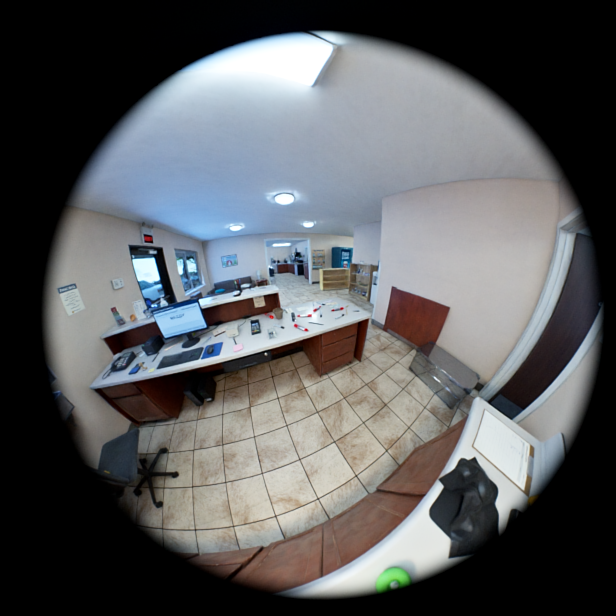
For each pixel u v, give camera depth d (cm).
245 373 150.2
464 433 22.9
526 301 43.4
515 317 55.5
